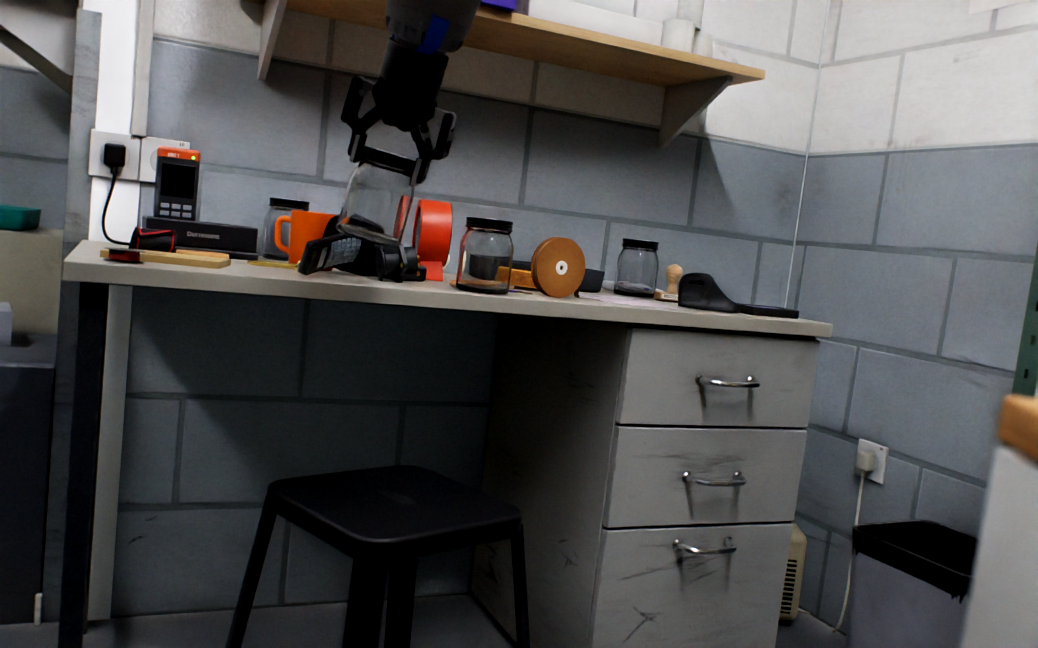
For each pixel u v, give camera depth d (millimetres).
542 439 1737
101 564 1723
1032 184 1702
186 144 1670
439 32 1021
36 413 1642
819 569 2145
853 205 2117
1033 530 337
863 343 2063
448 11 1012
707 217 2175
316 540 1890
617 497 1498
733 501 1600
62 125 2364
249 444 1806
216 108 1692
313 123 1768
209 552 1804
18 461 1641
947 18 1903
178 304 1714
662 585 1562
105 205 1617
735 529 1611
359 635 982
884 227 2025
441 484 1231
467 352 1969
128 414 1705
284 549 1867
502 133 1930
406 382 1922
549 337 1737
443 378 1955
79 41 1584
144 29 1609
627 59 1815
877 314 2029
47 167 2363
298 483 1162
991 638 363
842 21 2184
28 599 1681
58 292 2021
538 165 1976
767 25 2166
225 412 1778
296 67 1740
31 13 1618
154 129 1654
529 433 1793
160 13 1631
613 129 2038
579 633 1558
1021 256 1714
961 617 1479
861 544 1651
